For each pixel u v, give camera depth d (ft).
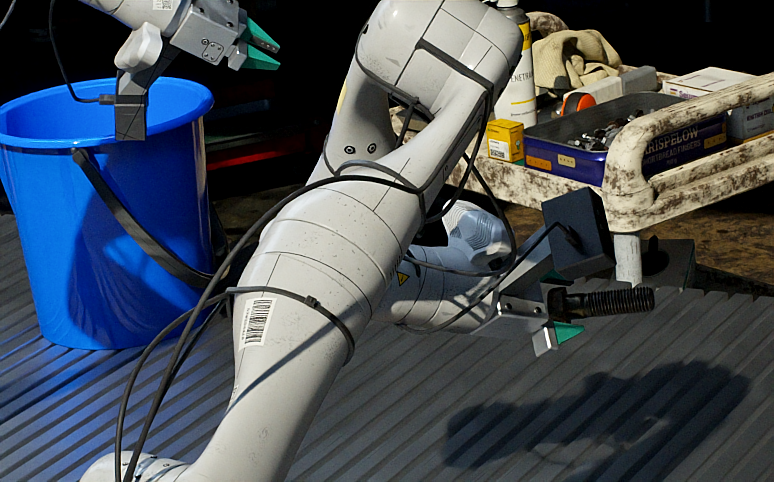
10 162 8.452
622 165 10.302
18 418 8.002
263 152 19.731
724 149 10.959
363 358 8.224
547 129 11.061
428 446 7.429
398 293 6.177
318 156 21.048
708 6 21.549
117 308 8.493
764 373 7.781
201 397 8.024
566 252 6.134
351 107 5.431
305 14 26.697
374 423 7.693
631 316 8.361
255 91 21.614
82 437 7.783
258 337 4.767
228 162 19.634
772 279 16.832
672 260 11.974
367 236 4.922
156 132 8.257
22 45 23.828
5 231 10.098
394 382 7.990
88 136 9.029
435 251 6.315
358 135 5.521
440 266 5.940
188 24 7.307
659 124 10.379
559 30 12.624
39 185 8.366
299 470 7.348
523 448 7.348
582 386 7.780
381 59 5.212
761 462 7.066
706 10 21.565
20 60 23.269
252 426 4.671
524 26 11.051
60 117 8.964
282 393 4.735
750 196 18.715
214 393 8.085
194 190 8.545
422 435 7.578
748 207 18.454
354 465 7.343
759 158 10.907
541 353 6.523
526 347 8.195
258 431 4.679
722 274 12.269
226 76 24.251
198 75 24.412
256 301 4.827
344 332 4.854
